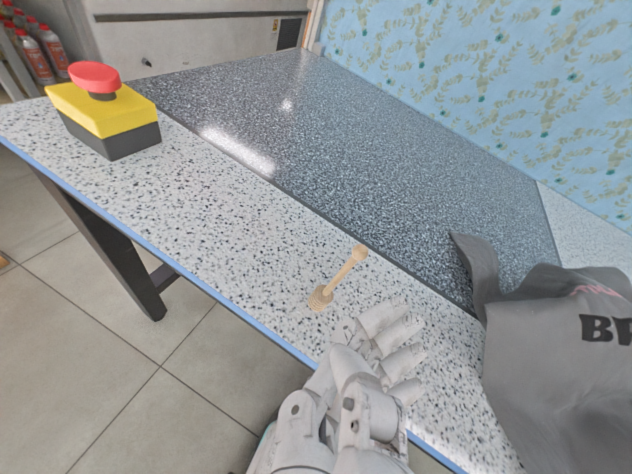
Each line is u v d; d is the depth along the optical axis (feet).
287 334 0.736
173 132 1.101
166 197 0.887
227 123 1.269
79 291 2.644
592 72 1.698
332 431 0.347
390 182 1.430
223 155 1.115
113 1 3.607
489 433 0.751
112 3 3.609
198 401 2.416
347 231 1.077
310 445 0.284
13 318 2.349
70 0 3.111
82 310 2.554
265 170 1.145
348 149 1.503
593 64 1.675
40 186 3.188
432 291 1.025
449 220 1.388
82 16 3.492
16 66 3.023
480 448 0.717
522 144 2.127
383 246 1.092
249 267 0.826
